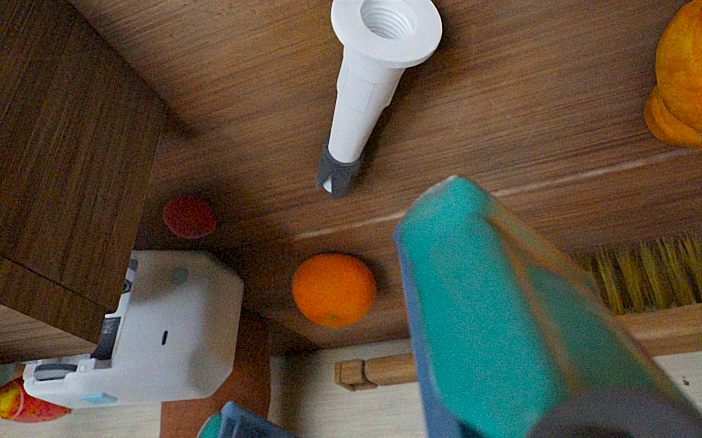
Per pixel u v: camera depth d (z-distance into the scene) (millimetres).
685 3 192
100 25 201
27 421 521
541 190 289
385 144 258
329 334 477
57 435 587
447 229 61
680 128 189
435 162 269
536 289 51
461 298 51
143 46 209
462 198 63
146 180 214
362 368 377
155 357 295
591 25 200
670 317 298
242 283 350
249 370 404
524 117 242
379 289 397
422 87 227
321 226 322
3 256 153
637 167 272
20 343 177
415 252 63
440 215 63
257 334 424
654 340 302
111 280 188
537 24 200
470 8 194
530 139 254
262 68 219
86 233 181
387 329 465
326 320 346
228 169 275
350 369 378
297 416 486
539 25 200
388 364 367
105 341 358
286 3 193
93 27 202
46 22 181
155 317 307
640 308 314
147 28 202
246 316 425
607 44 207
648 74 220
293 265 365
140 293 317
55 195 172
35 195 165
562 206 302
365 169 275
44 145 172
